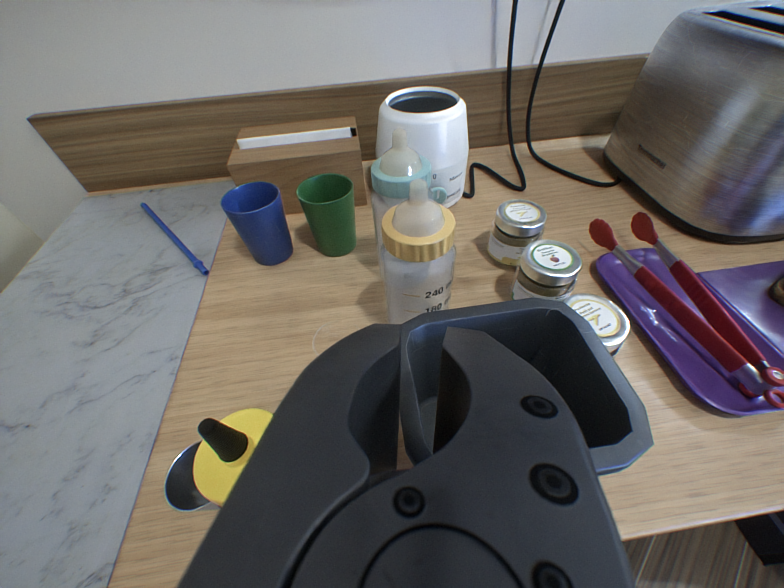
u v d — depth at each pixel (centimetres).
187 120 51.0
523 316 22.6
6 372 33.5
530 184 52.3
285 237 41.1
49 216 61.0
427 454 16.5
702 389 28.9
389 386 11.2
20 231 60.5
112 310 38.4
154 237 47.3
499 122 58.0
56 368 33.6
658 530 23.0
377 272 40.9
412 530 5.2
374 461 11.3
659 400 28.8
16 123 49.7
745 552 75.7
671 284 37.0
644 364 31.1
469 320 22.1
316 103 51.8
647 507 23.8
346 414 7.4
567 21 50.1
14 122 49.6
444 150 41.7
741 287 35.4
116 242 46.9
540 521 5.4
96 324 37.1
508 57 49.7
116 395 31.3
